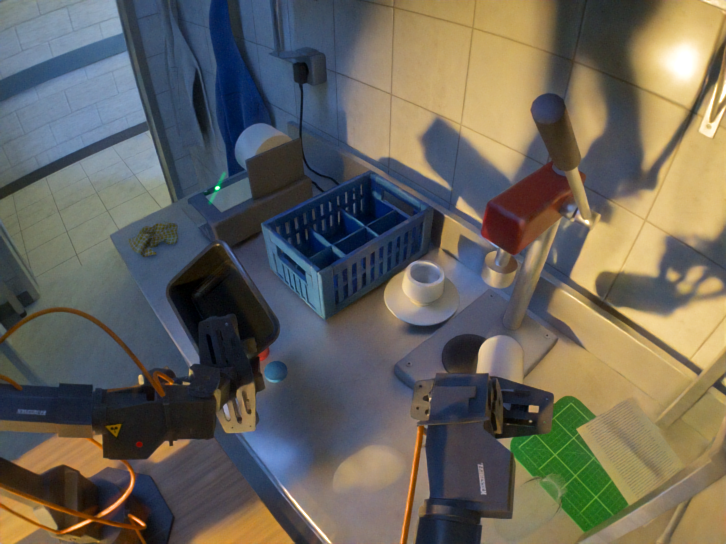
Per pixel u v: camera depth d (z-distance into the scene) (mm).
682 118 528
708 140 512
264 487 1485
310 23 1044
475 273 988
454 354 793
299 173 1083
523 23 644
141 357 1870
